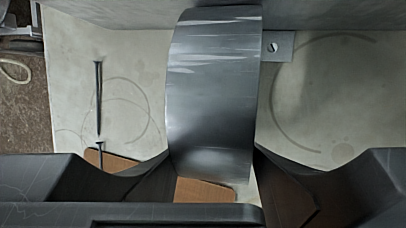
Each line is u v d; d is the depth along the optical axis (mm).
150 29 233
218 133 111
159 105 255
